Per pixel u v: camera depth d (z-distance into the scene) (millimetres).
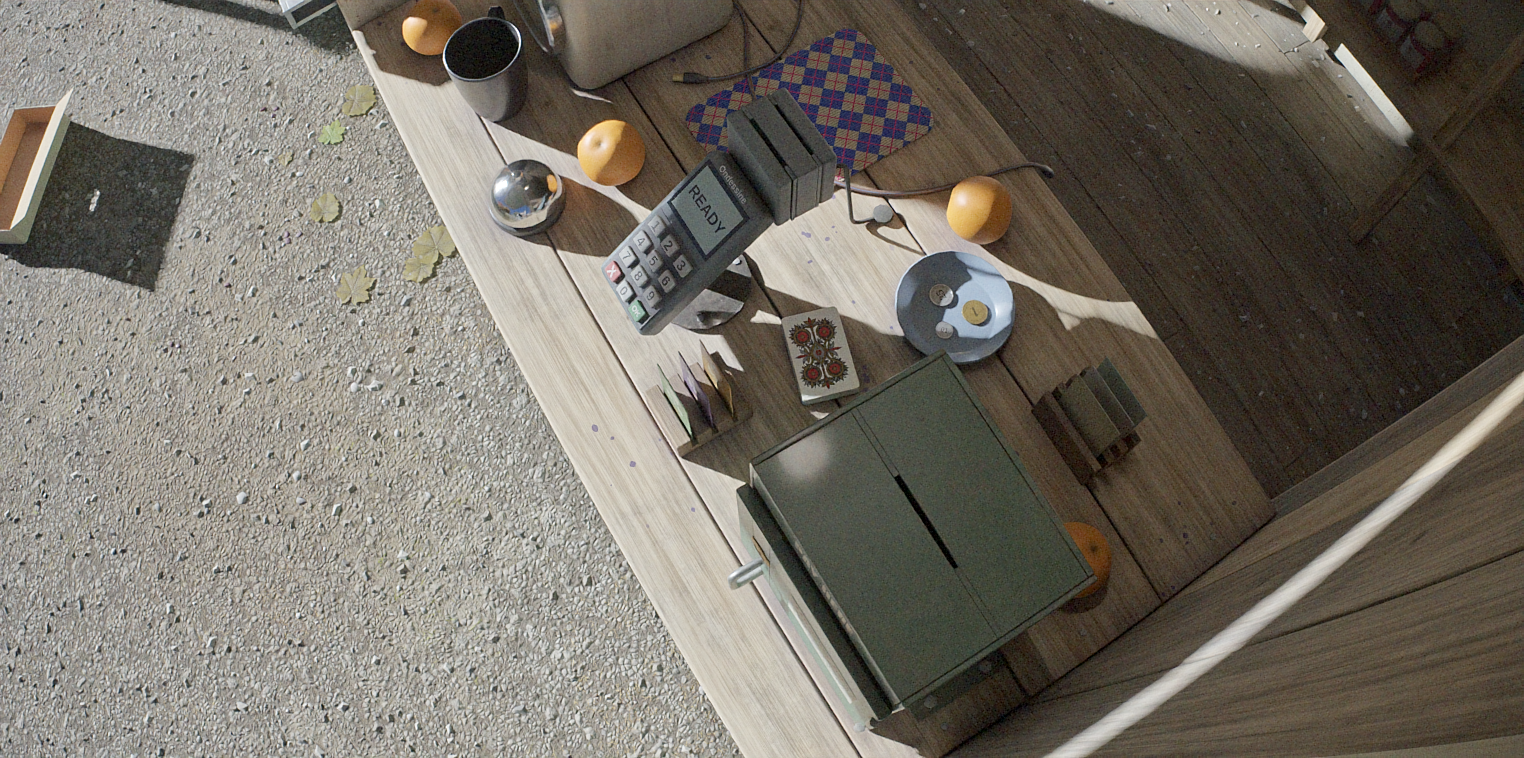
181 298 2097
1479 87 1574
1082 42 2304
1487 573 285
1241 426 2001
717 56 1211
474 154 1169
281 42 2322
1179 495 1038
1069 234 1135
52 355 2055
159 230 2155
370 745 1799
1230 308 2085
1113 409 968
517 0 1194
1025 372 1082
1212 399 2020
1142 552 1019
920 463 793
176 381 2034
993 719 967
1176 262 2119
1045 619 999
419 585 1901
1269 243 2137
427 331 2068
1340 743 252
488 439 1995
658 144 1171
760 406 1071
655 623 1883
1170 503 1036
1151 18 2334
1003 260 1124
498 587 1902
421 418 2009
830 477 789
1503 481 375
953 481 788
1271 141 2225
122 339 2066
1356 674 302
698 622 1000
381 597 1893
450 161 1166
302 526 1935
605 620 1884
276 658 1848
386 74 1209
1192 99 2257
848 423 803
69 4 2411
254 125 2242
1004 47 2294
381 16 1241
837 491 786
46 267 2130
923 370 817
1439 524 405
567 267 1122
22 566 1891
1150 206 2162
